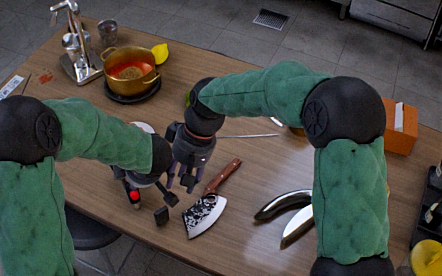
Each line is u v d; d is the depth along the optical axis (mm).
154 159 746
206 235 1054
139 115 1302
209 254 1021
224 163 1195
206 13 2966
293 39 2796
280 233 1060
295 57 2674
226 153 1217
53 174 441
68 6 1201
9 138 403
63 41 1363
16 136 406
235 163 1176
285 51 2710
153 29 2836
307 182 1159
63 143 479
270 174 1174
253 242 1043
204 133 804
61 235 435
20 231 403
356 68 2631
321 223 458
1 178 407
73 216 1395
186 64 1455
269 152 1222
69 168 1171
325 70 2605
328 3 3117
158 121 1288
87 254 1805
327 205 455
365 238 430
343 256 435
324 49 2741
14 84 1390
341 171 446
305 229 1067
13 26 2902
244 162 1198
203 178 1162
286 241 1016
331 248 447
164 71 1431
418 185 1155
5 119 406
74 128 494
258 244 1040
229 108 668
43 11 3015
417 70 2655
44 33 2828
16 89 1374
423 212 1091
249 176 1169
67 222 1379
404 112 1214
